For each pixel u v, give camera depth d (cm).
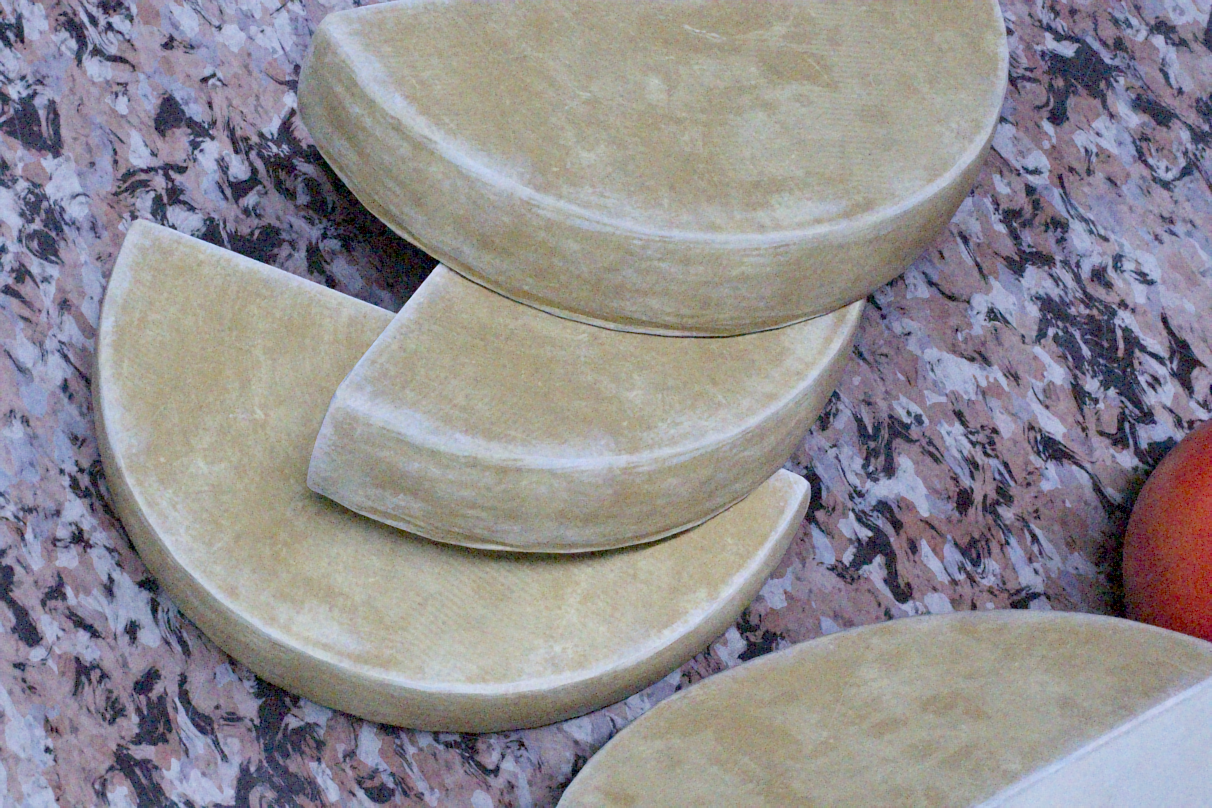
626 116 46.3
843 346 48.2
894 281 54.2
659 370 46.5
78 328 51.9
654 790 45.2
